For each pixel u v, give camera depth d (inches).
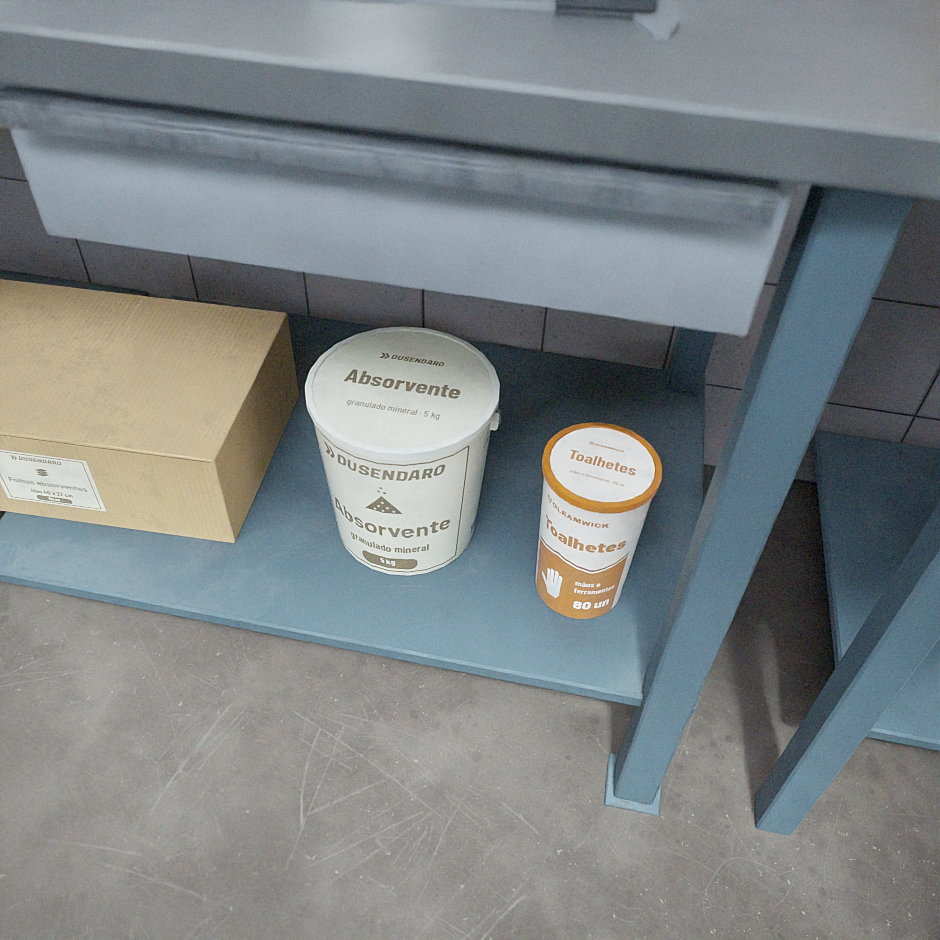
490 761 45.49
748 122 18.03
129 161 22.57
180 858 41.63
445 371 39.18
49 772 44.32
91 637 49.85
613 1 21.05
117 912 39.90
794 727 47.39
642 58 19.69
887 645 31.41
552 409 51.43
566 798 44.26
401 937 39.56
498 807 43.83
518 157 19.92
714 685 49.01
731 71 19.34
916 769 45.95
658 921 40.38
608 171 19.60
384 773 44.86
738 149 18.46
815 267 21.69
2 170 55.44
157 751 45.28
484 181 20.05
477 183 20.11
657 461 36.71
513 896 40.93
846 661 34.51
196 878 41.03
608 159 20.01
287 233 23.16
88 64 20.05
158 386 42.81
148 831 42.45
